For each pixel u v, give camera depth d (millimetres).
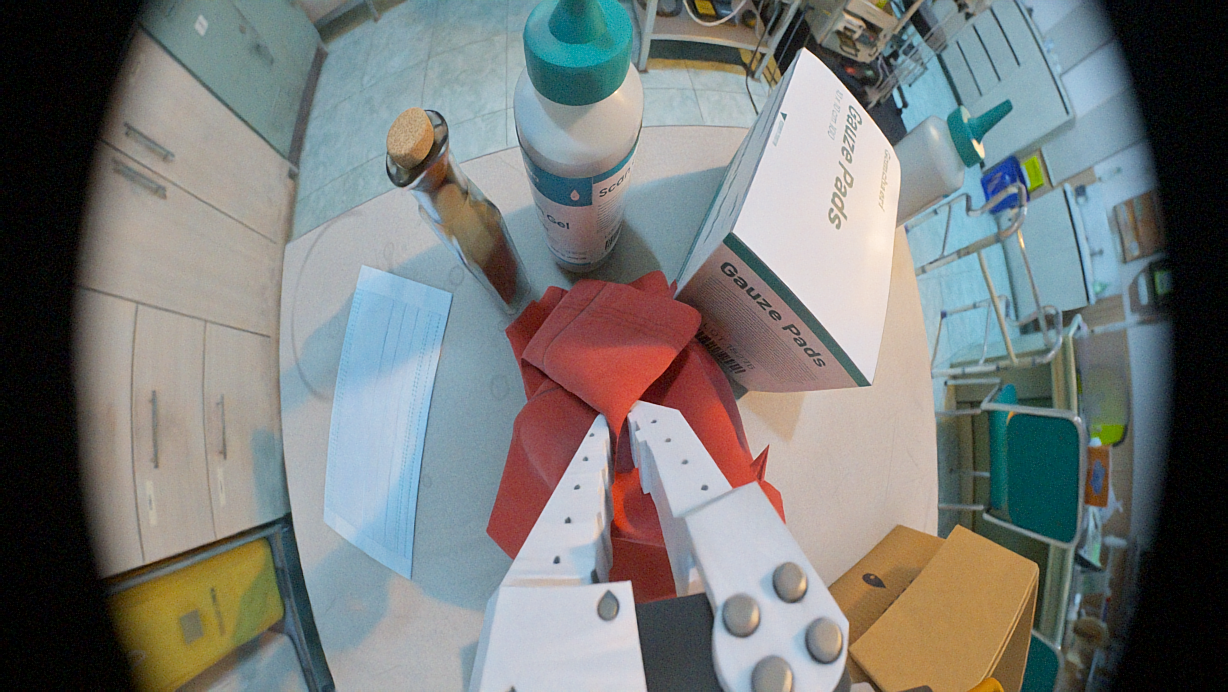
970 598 102
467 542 185
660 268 218
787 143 109
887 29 795
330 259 188
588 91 85
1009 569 93
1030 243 1190
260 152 609
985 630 80
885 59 1174
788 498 214
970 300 1295
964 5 493
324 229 189
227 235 501
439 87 995
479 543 186
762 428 216
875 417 231
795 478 216
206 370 424
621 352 123
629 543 128
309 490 168
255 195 612
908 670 97
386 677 161
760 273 108
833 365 116
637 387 107
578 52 76
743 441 139
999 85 1118
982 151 115
